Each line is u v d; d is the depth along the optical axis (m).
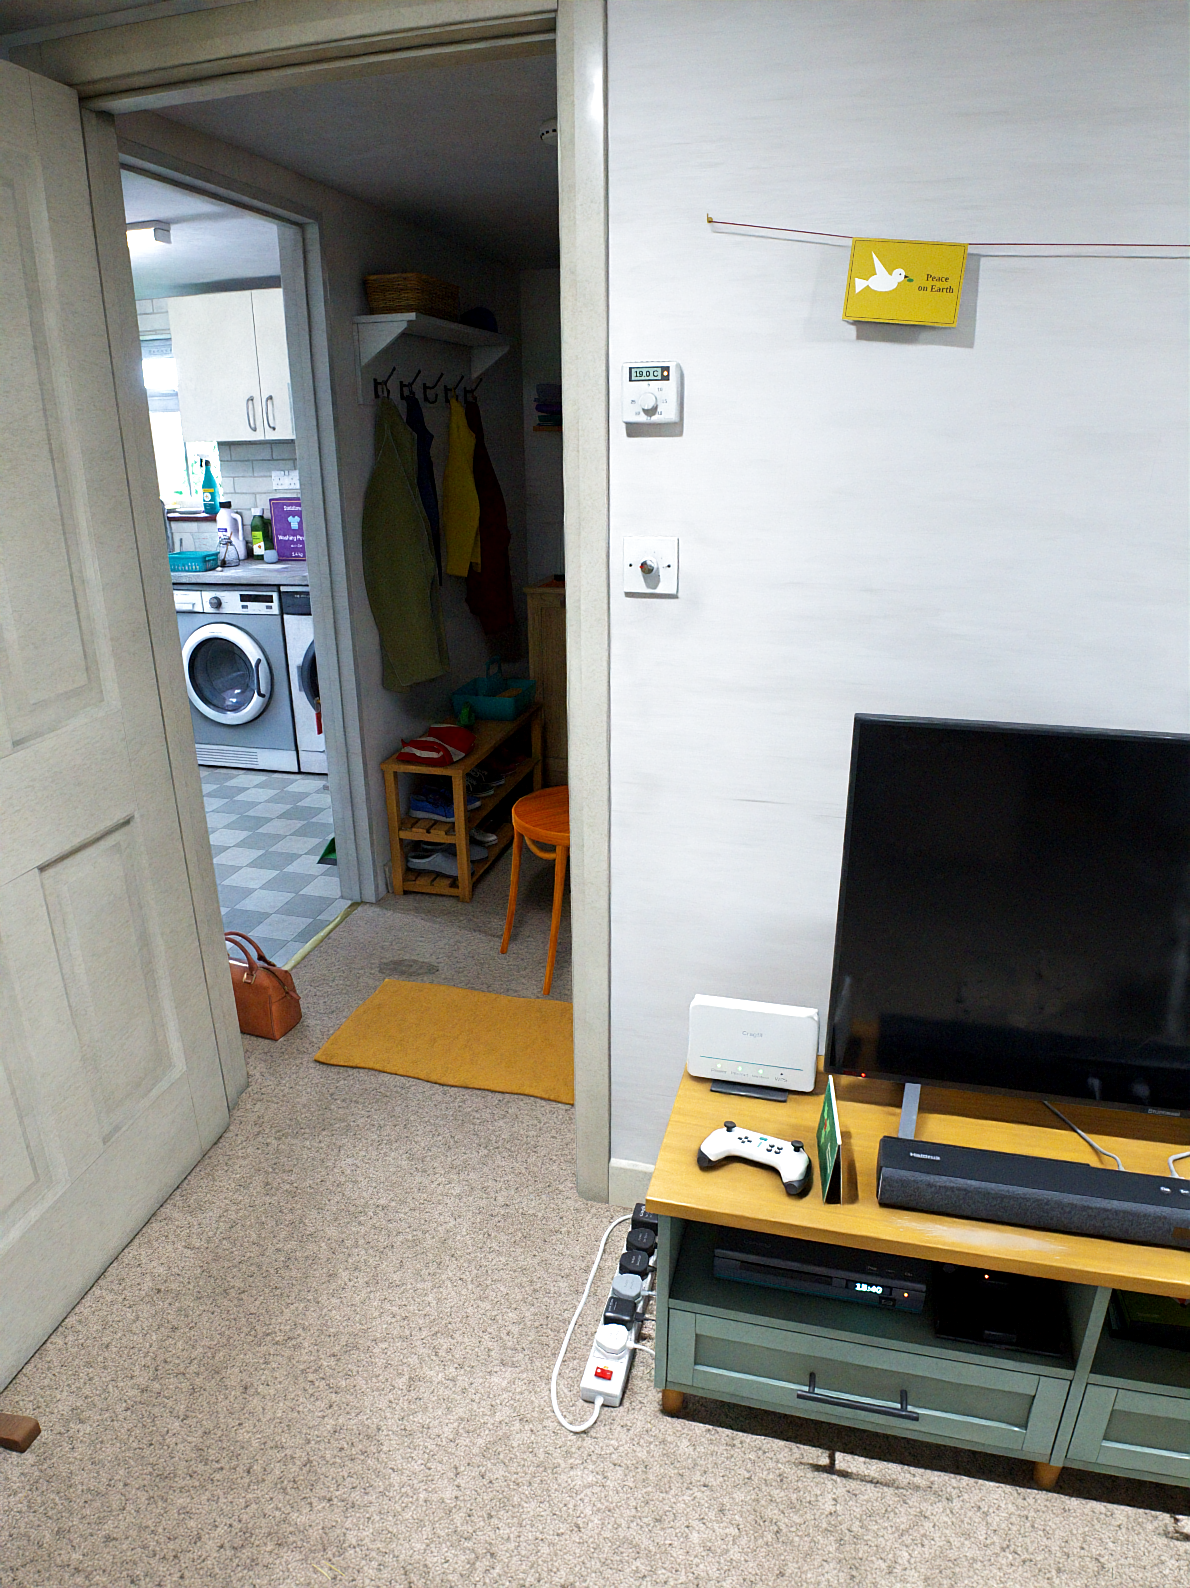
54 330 1.527
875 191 1.285
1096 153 1.205
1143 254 1.229
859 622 1.482
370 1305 1.734
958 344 1.322
